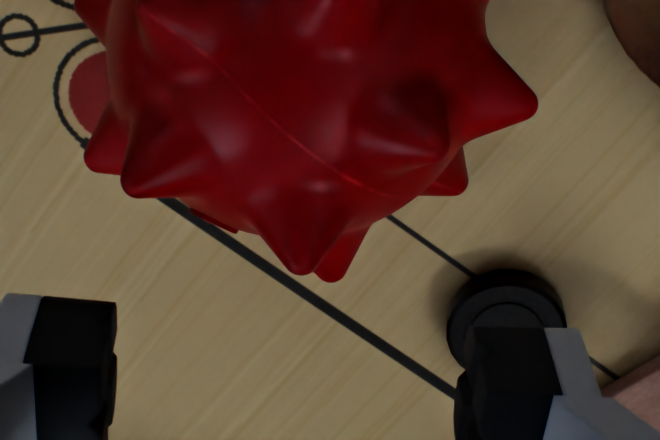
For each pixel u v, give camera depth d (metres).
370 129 0.223
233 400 0.347
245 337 0.337
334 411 0.346
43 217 0.326
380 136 0.223
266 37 0.218
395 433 0.348
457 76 0.234
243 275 0.329
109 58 0.243
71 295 0.336
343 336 0.334
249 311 0.333
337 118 0.223
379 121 0.222
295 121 0.222
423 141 0.220
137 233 0.325
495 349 0.159
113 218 0.324
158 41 0.218
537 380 0.154
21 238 0.329
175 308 0.335
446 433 0.346
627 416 0.148
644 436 0.145
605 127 0.301
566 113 0.301
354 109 0.223
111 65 0.242
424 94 0.224
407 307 0.329
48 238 0.328
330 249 0.259
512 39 0.293
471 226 0.317
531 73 0.297
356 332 0.334
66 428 0.152
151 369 0.345
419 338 0.333
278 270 0.327
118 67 0.238
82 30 0.301
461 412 0.167
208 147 0.228
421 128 0.221
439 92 0.228
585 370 0.157
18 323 0.154
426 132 0.220
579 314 0.325
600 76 0.295
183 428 0.353
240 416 0.349
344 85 0.221
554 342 0.162
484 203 0.313
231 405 0.348
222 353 0.340
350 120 0.223
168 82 0.226
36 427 0.152
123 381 0.347
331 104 0.222
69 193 0.322
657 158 0.304
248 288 0.330
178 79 0.225
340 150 0.226
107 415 0.159
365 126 0.223
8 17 0.301
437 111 0.223
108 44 0.244
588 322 0.326
